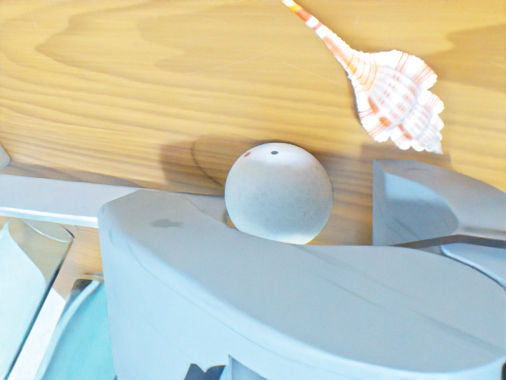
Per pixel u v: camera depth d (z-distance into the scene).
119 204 0.200
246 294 0.134
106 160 0.366
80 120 0.342
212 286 0.138
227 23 0.234
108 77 0.297
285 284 0.136
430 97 0.210
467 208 0.160
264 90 0.254
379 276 0.135
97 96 0.315
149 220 0.177
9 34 0.306
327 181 0.257
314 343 0.117
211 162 0.316
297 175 0.250
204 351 0.140
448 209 0.163
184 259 0.149
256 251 0.150
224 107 0.275
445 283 0.131
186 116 0.294
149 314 0.157
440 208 0.169
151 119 0.309
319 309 0.127
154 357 0.159
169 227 0.168
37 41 0.300
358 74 0.212
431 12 0.191
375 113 0.209
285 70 0.240
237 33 0.235
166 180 0.353
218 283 0.139
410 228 0.187
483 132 0.220
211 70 0.259
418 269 0.136
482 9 0.183
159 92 0.288
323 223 0.256
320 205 0.251
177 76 0.273
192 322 0.141
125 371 0.186
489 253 0.140
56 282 0.627
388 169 0.200
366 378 0.111
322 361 0.115
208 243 0.156
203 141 0.304
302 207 0.248
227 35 0.239
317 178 0.253
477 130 0.221
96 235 0.472
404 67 0.206
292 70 0.238
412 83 0.205
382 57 0.209
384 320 0.122
